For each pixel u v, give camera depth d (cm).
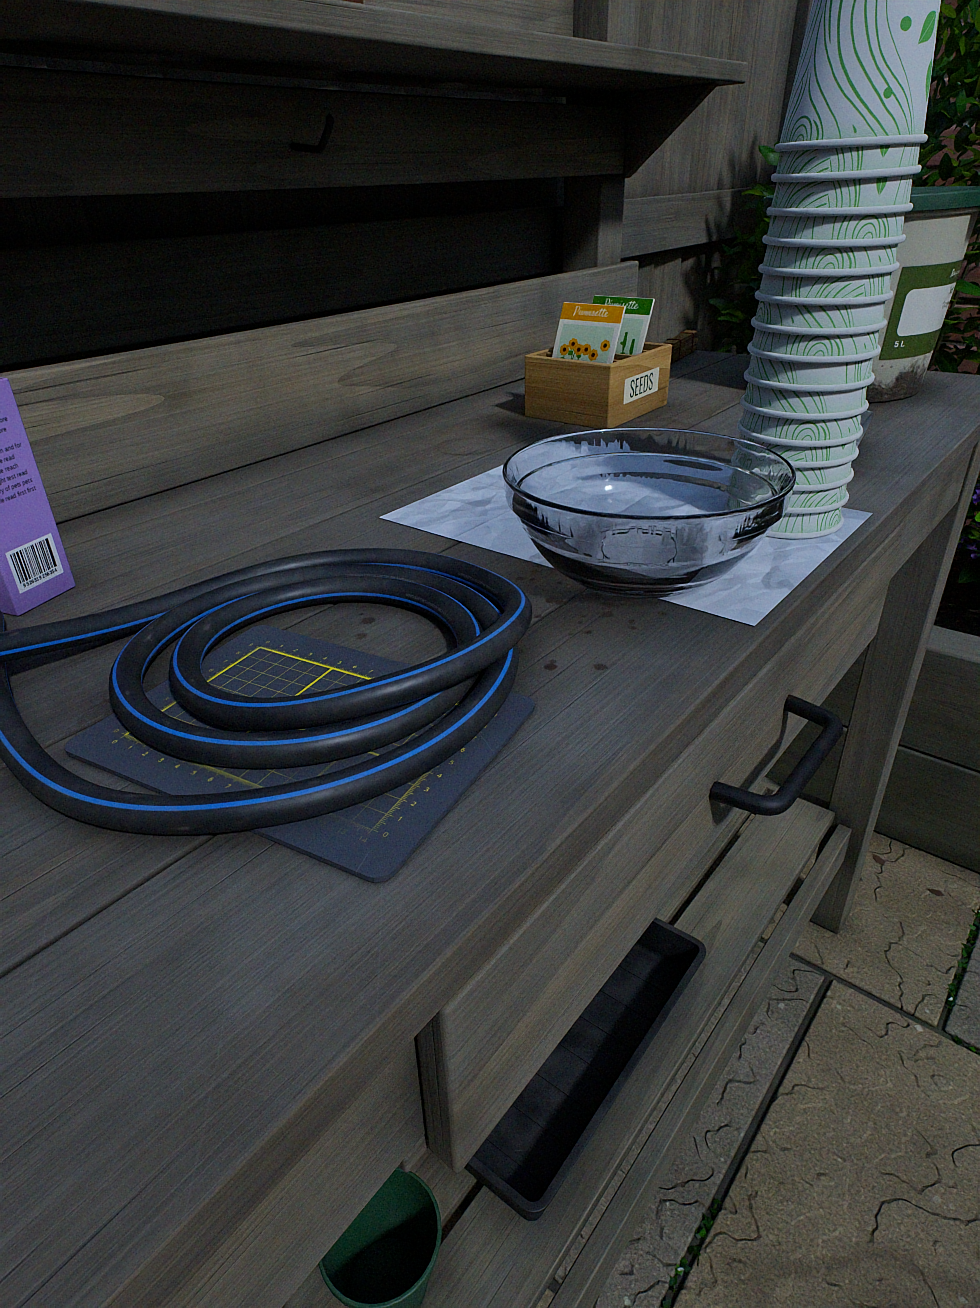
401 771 32.8
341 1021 24.7
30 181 54.2
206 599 47.1
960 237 78.6
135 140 58.4
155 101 58.7
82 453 62.0
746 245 145.1
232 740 34.4
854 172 44.3
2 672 41.1
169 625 44.7
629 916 40.5
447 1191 78.2
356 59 64.7
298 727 35.3
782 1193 99.4
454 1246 74.3
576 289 104.7
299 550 56.6
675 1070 88.2
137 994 25.8
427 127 78.3
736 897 108.2
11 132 52.7
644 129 101.2
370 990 25.6
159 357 64.4
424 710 36.3
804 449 52.3
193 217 76.6
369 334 80.2
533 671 41.8
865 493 62.6
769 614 46.3
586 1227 96.8
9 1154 21.8
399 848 30.6
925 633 104.0
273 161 67.0
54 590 51.0
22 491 47.8
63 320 67.5
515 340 98.2
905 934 131.6
